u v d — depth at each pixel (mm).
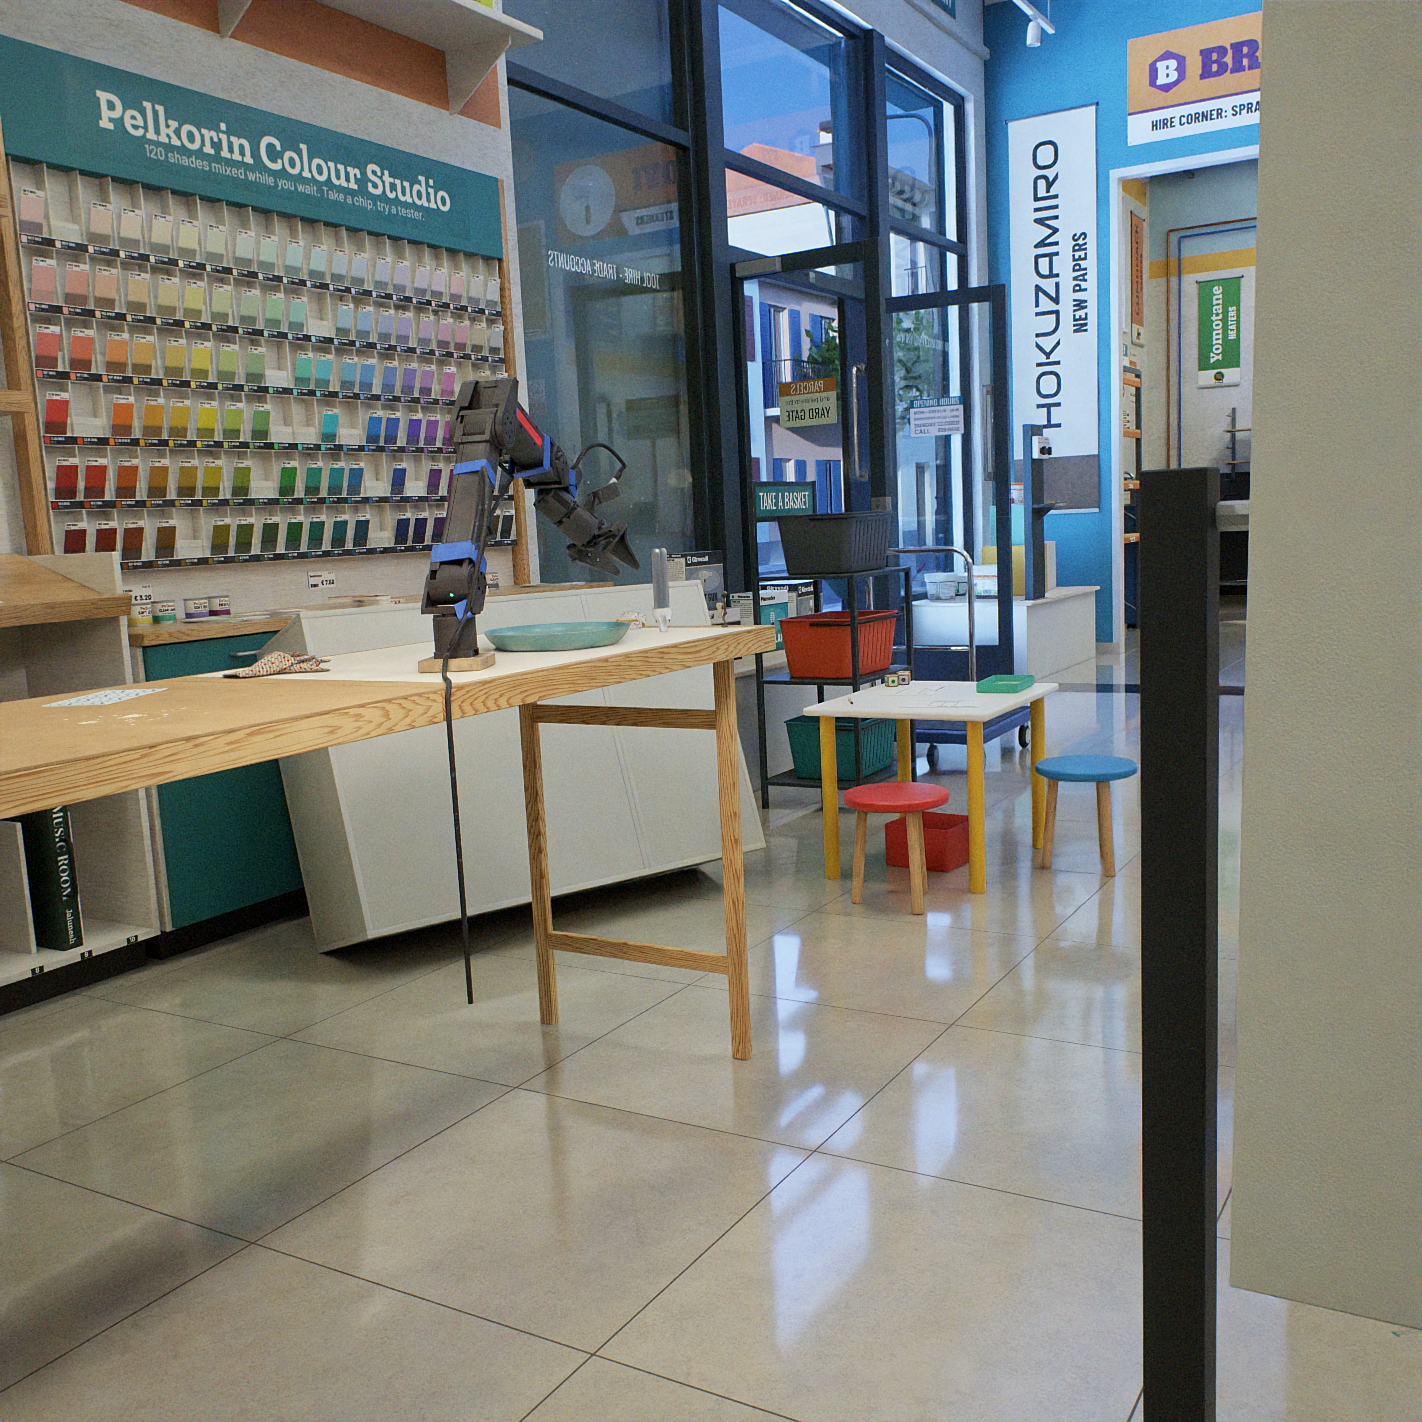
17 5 3344
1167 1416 917
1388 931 771
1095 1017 2693
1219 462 12675
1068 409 9007
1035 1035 2616
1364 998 779
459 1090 2492
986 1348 1650
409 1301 1813
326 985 3117
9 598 3021
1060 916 3363
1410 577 758
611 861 3477
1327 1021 789
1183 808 853
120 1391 1650
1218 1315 1693
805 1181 2087
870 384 6034
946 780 5123
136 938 3250
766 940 3288
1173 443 12856
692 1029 2735
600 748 3536
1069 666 8457
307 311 4076
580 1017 2833
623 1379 1625
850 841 4242
